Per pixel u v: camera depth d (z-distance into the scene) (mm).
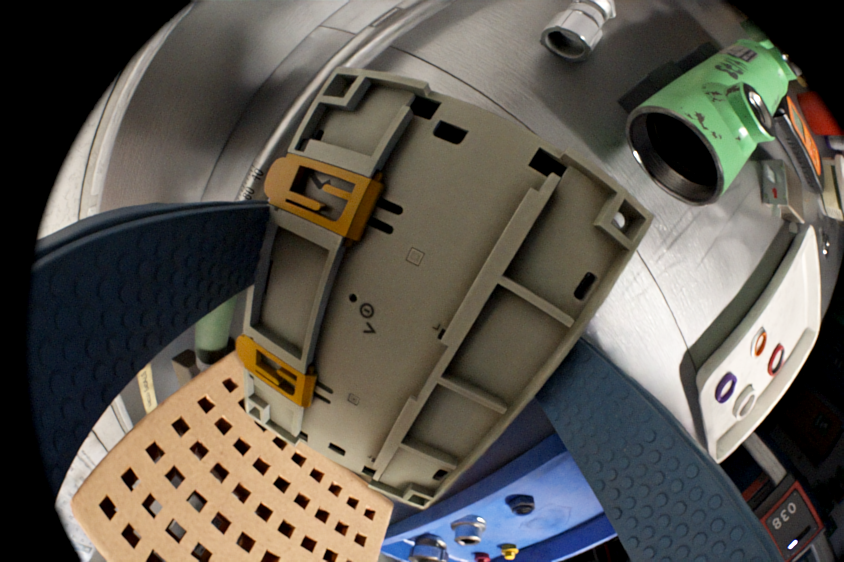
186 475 78
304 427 84
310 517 142
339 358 70
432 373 65
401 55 80
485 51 77
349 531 161
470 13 60
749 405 149
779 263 95
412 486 89
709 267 116
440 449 81
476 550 274
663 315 135
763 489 780
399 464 87
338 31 63
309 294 62
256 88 75
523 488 203
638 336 143
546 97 90
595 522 227
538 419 174
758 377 140
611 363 60
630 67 66
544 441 175
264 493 123
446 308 62
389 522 260
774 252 94
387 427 79
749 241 99
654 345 144
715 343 137
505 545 258
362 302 62
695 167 65
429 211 52
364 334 66
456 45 76
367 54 67
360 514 182
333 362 71
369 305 63
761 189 75
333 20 55
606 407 54
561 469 190
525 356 65
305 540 139
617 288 132
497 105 95
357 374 72
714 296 123
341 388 74
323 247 57
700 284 122
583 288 62
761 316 99
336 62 65
